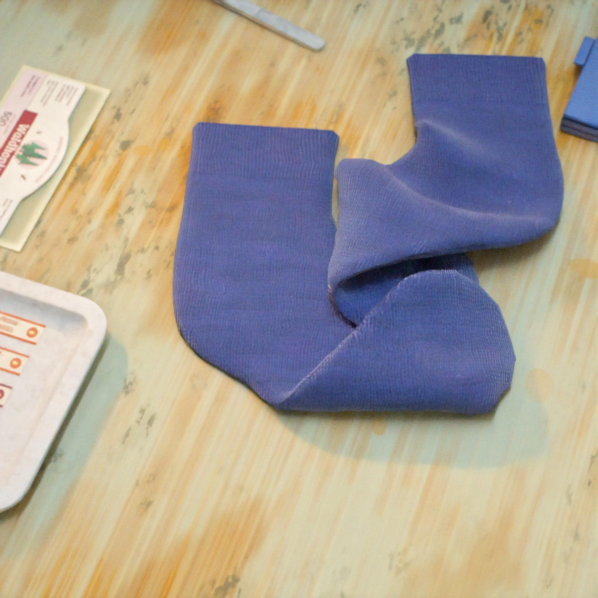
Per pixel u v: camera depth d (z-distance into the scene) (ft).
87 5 2.478
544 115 2.340
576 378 2.099
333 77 2.405
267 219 2.208
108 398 2.057
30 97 2.344
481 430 2.047
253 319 2.107
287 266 2.161
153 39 2.439
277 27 2.444
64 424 2.032
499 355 2.068
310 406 2.013
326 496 1.983
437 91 2.359
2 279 2.108
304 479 1.996
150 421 2.039
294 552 1.936
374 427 2.044
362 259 2.063
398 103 2.378
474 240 2.120
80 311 2.082
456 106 2.342
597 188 2.293
